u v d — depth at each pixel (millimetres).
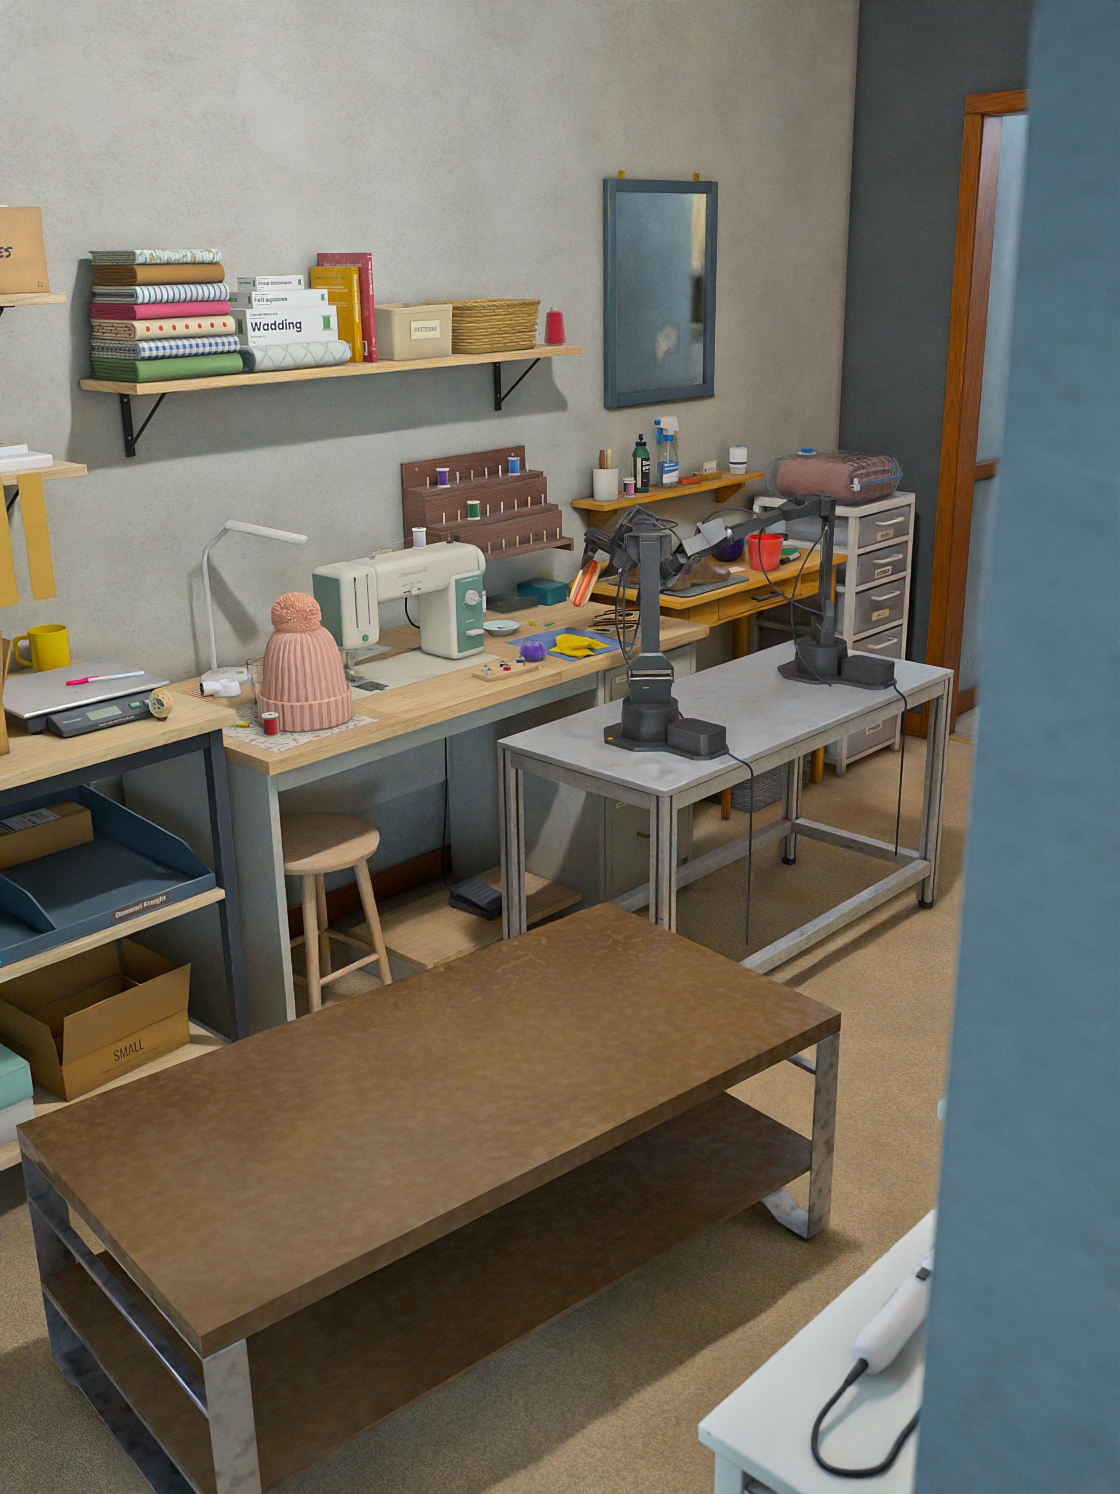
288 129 3293
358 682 3357
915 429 4976
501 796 3280
